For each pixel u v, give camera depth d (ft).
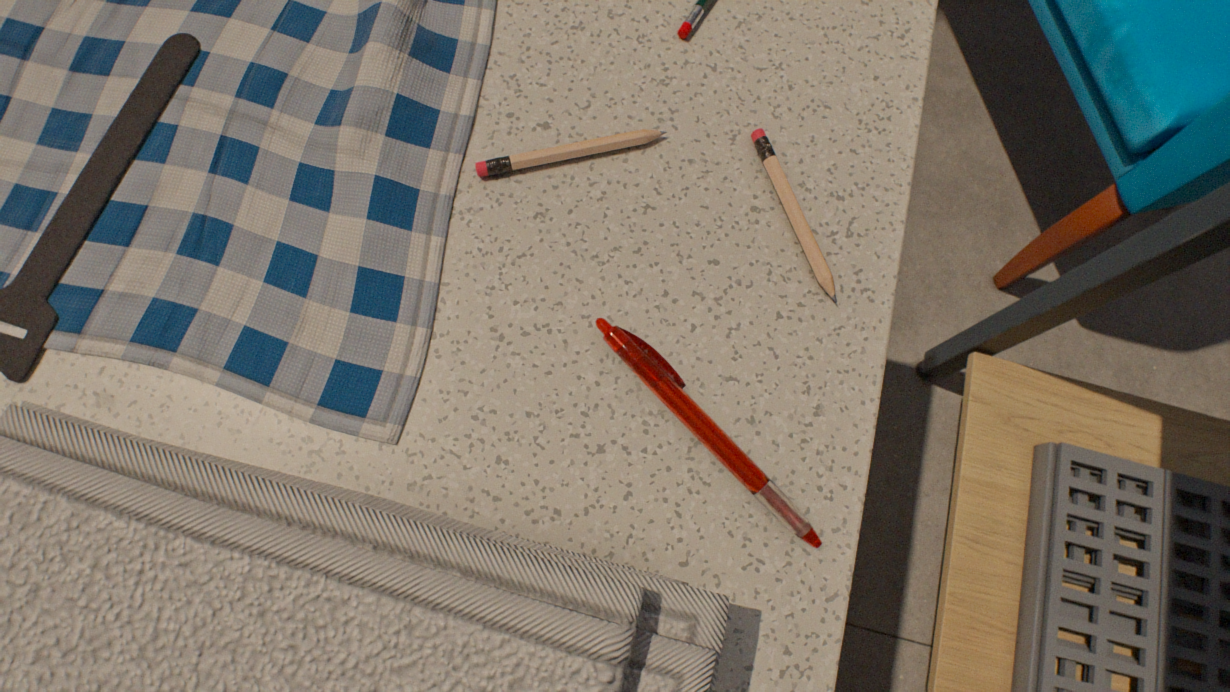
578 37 1.168
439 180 1.074
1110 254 2.640
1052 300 2.942
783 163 1.121
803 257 1.078
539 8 1.180
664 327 1.035
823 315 1.053
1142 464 3.225
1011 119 4.704
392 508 0.796
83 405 0.959
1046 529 3.158
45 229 1.017
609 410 0.996
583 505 0.958
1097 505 3.252
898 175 1.127
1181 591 3.073
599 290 1.045
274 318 1.004
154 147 1.069
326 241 1.037
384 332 1.004
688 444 0.989
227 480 0.713
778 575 0.946
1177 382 4.240
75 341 0.977
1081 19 3.245
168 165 1.062
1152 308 4.370
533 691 0.666
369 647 0.675
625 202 1.088
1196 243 2.274
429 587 0.691
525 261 1.052
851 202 1.109
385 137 1.067
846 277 1.072
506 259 1.051
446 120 1.100
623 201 1.088
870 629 3.762
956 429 4.085
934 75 4.769
